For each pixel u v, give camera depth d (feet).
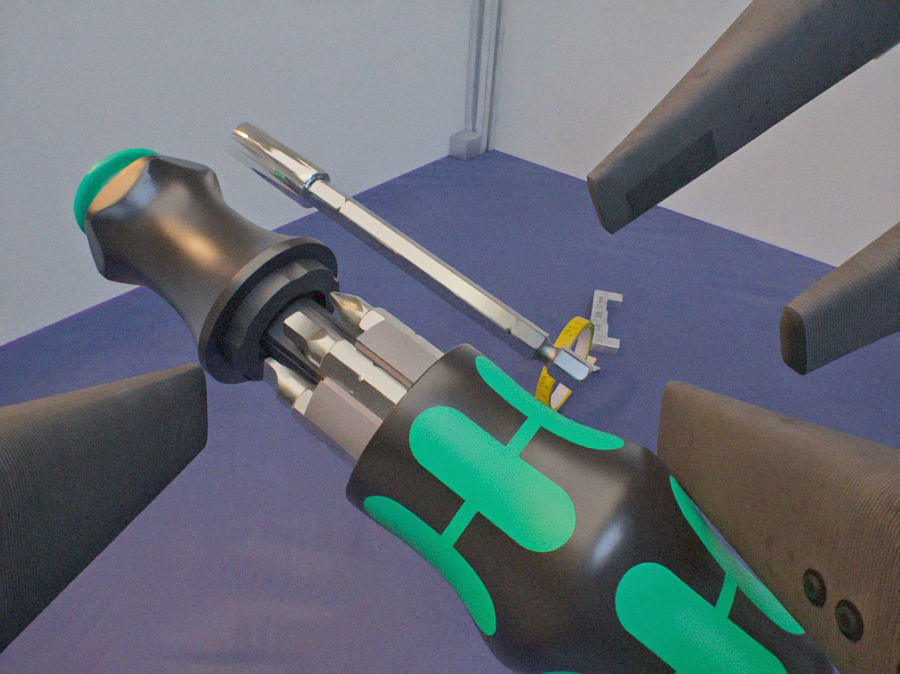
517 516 0.259
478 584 0.267
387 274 2.268
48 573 0.197
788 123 2.360
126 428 0.243
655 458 0.288
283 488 1.473
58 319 1.935
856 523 0.180
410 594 1.277
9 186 1.663
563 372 0.377
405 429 0.274
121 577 1.272
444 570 0.284
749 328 2.117
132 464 0.249
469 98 3.132
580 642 0.243
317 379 0.329
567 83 2.877
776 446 0.227
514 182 3.007
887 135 2.176
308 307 0.339
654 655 0.244
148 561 1.304
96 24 1.660
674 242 2.595
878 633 0.169
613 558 0.242
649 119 0.369
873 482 0.180
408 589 1.285
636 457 0.278
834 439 0.211
